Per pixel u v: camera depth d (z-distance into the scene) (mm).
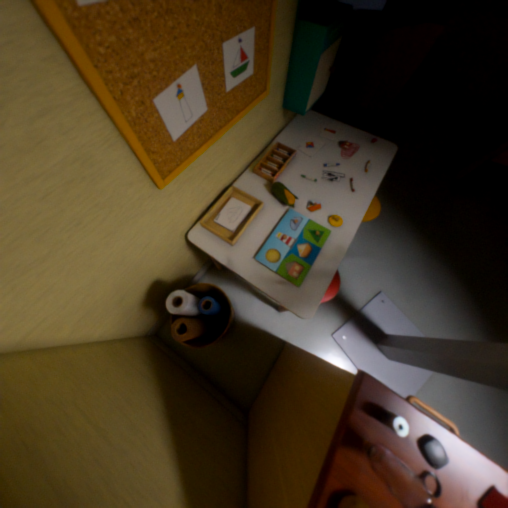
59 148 322
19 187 306
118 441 421
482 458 315
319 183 906
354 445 320
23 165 297
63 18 245
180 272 964
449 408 973
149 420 529
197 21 389
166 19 343
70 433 373
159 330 1112
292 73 799
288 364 818
